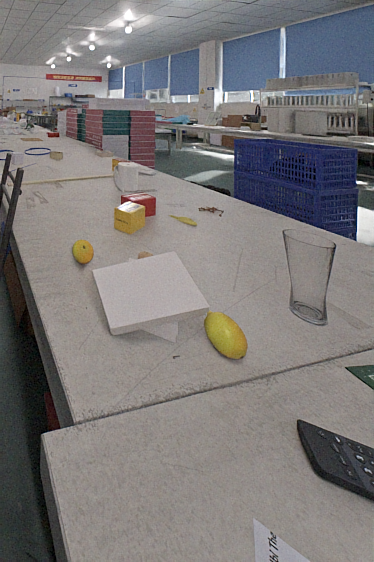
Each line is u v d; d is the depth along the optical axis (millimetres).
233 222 1019
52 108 15634
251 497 295
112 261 742
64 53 11996
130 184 1373
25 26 8054
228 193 2381
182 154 6598
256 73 7936
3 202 1177
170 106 11411
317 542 265
